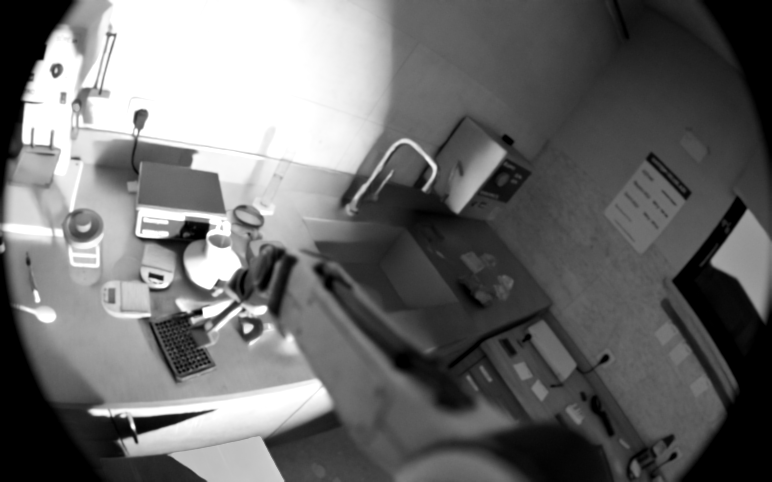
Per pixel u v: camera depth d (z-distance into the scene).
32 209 0.418
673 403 1.098
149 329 0.496
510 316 1.296
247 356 0.591
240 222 0.852
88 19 0.298
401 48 0.933
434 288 1.246
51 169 0.431
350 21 0.794
